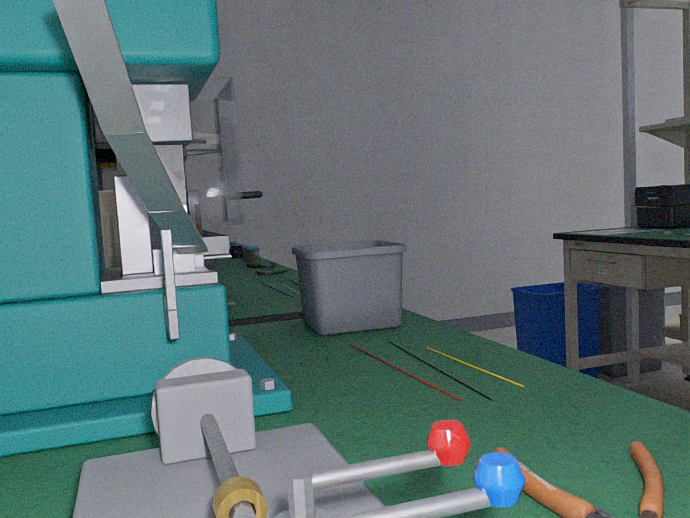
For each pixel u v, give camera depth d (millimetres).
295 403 676
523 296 3201
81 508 363
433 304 4417
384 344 921
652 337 3295
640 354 2959
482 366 777
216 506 293
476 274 4503
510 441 541
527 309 3183
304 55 4029
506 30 4446
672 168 4959
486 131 4451
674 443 518
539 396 653
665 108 4901
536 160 4588
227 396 424
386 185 4254
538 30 4522
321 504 351
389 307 1017
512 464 219
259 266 2081
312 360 853
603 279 2675
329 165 4126
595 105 4708
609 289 3195
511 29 4457
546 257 4668
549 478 469
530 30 4503
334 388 721
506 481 216
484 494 220
